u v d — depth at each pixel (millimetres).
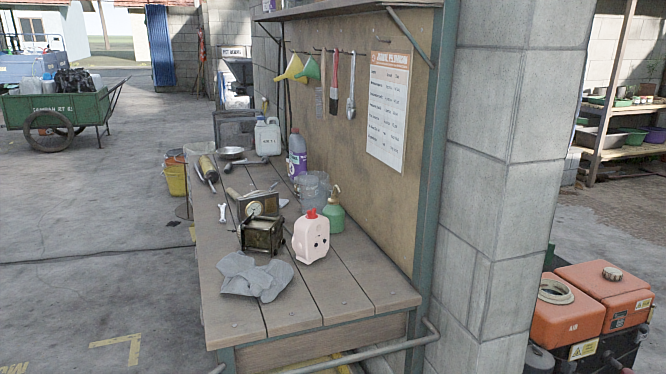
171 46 10484
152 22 10013
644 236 3249
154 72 10384
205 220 1528
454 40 909
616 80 3934
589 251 3013
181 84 10842
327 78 1653
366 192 1401
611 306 1494
